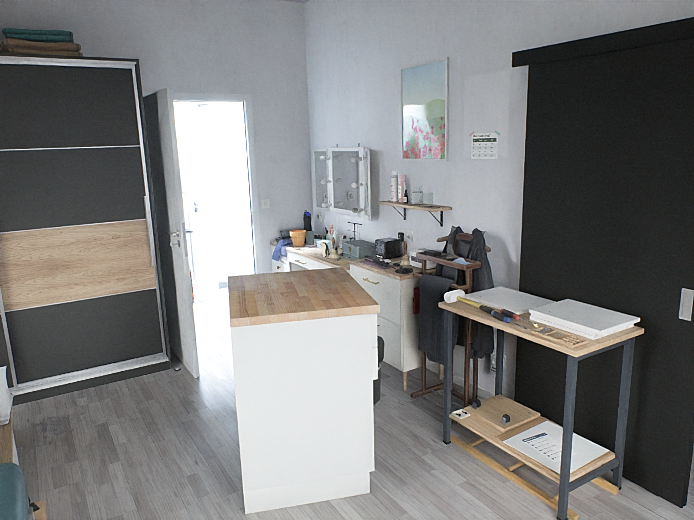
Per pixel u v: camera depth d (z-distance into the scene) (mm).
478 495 2524
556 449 2541
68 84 3416
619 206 2435
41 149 3401
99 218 3644
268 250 4979
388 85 3875
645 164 2309
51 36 3398
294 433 2415
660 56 2196
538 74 2704
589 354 2223
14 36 3306
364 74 4111
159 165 3898
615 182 2436
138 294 3863
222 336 4711
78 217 3577
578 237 2638
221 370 4005
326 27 4483
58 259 3558
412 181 3793
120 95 3580
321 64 4635
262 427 2376
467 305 2746
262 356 2307
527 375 3041
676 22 2109
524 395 3081
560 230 2721
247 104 4623
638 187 2349
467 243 3242
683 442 2335
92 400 3593
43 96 3357
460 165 3364
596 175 2510
